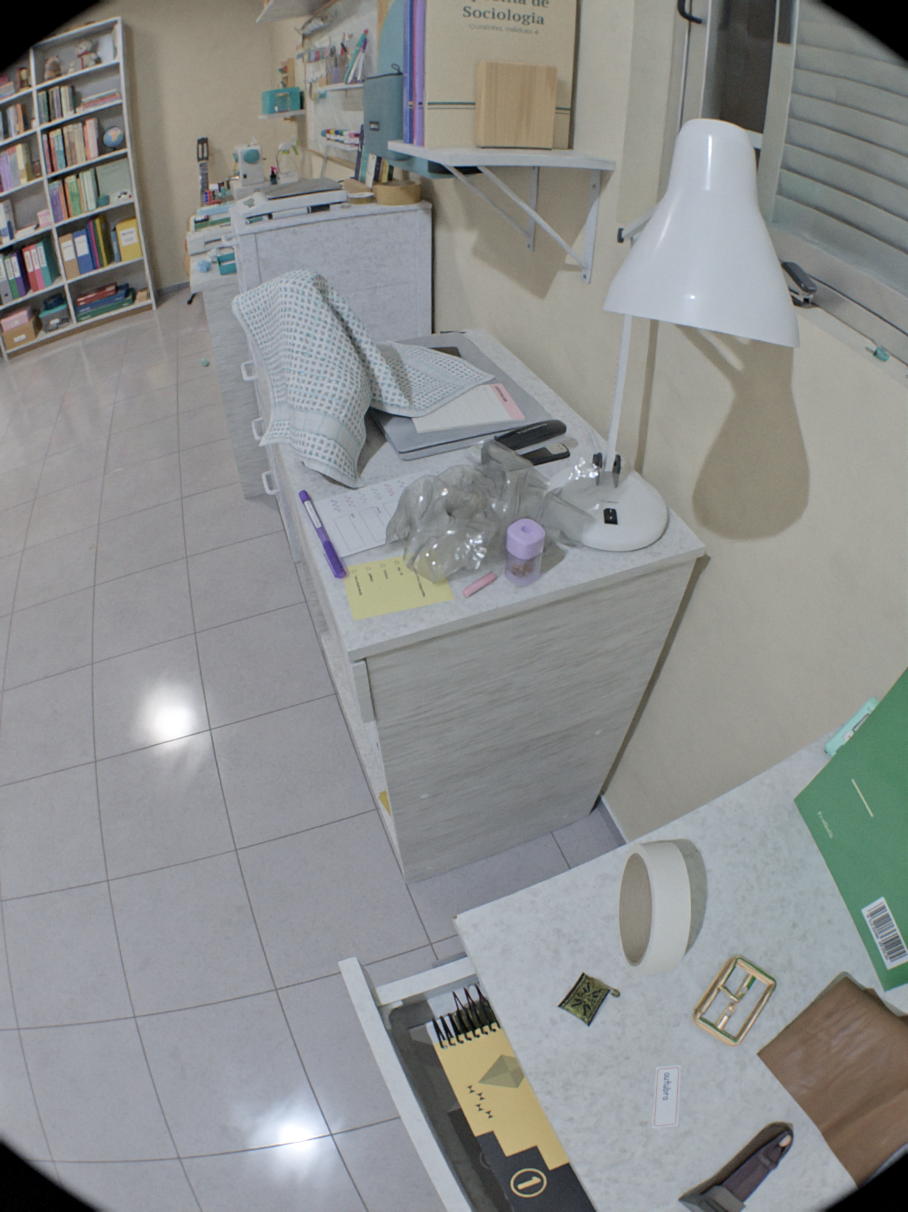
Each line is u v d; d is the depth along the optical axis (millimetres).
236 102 2747
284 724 1397
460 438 795
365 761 1258
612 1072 335
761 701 708
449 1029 404
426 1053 407
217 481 2020
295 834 1217
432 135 617
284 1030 933
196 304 3297
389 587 640
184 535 1834
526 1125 329
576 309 847
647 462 811
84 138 2302
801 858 440
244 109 2806
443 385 879
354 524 700
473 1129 328
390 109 778
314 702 1441
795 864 437
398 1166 757
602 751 1017
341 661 712
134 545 1802
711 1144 285
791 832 457
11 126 1985
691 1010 363
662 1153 286
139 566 1739
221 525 1863
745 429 615
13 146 2232
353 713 1336
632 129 587
